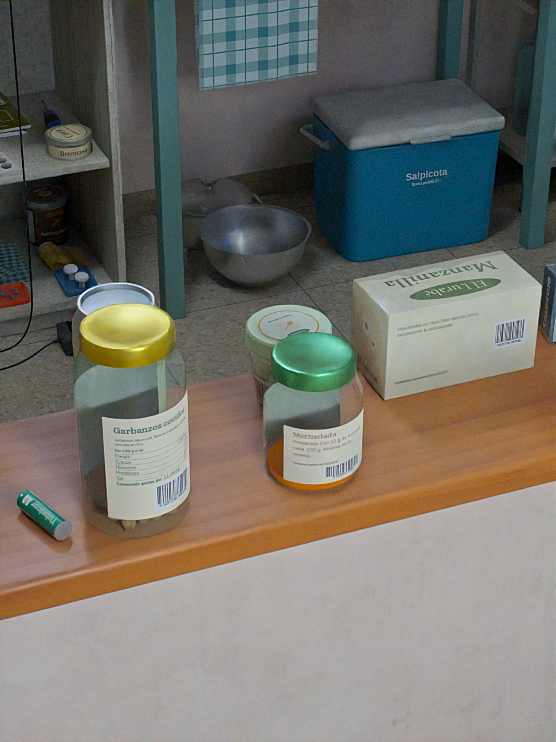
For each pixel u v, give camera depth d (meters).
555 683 1.392
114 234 3.479
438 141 3.696
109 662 1.183
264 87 3.964
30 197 3.676
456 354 1.263
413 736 1.355
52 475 1.172
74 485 1.161
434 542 1.250
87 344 1.043
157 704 1.222
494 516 1.262
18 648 1.143
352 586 1.240
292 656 1.252
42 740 1.195
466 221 3.843
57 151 3.375
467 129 3.706
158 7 3.189
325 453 1.132
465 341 1.260
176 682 1.219
